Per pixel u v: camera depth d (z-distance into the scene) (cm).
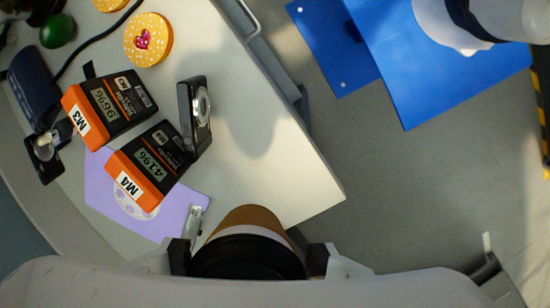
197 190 37.0
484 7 19.2
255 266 11.6
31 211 30.9
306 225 145.8
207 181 36.2
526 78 98.6
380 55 37.9
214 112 31.7
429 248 150.9
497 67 36.1
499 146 117.4
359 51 103.0
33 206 31.7
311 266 13.7
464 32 27.3
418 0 31.7
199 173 35.7
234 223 14.5
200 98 27.5
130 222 40.7
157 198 23.7
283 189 36.0
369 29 36.2
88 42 26.9
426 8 30.8
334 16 97.2
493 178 126.3
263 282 9.3
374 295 8.7
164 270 11.7
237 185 36.2
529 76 97.7
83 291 6.6
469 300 7.9
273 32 102.8
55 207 36.3
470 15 22.3
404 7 34.0
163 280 8.4
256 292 8.5
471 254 153.4
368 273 11.4
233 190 36.6
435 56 36.9
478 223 141.0
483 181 127.6
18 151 31.8
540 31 14.2
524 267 162.7
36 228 32.4
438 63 37.4
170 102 31.3
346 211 140.3
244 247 11.7
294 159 34.0
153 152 26.7
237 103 31.1
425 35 35.6
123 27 26.9
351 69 106.7
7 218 26.9
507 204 133.8
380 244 150.1
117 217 40.5
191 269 12.0
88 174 36.9
